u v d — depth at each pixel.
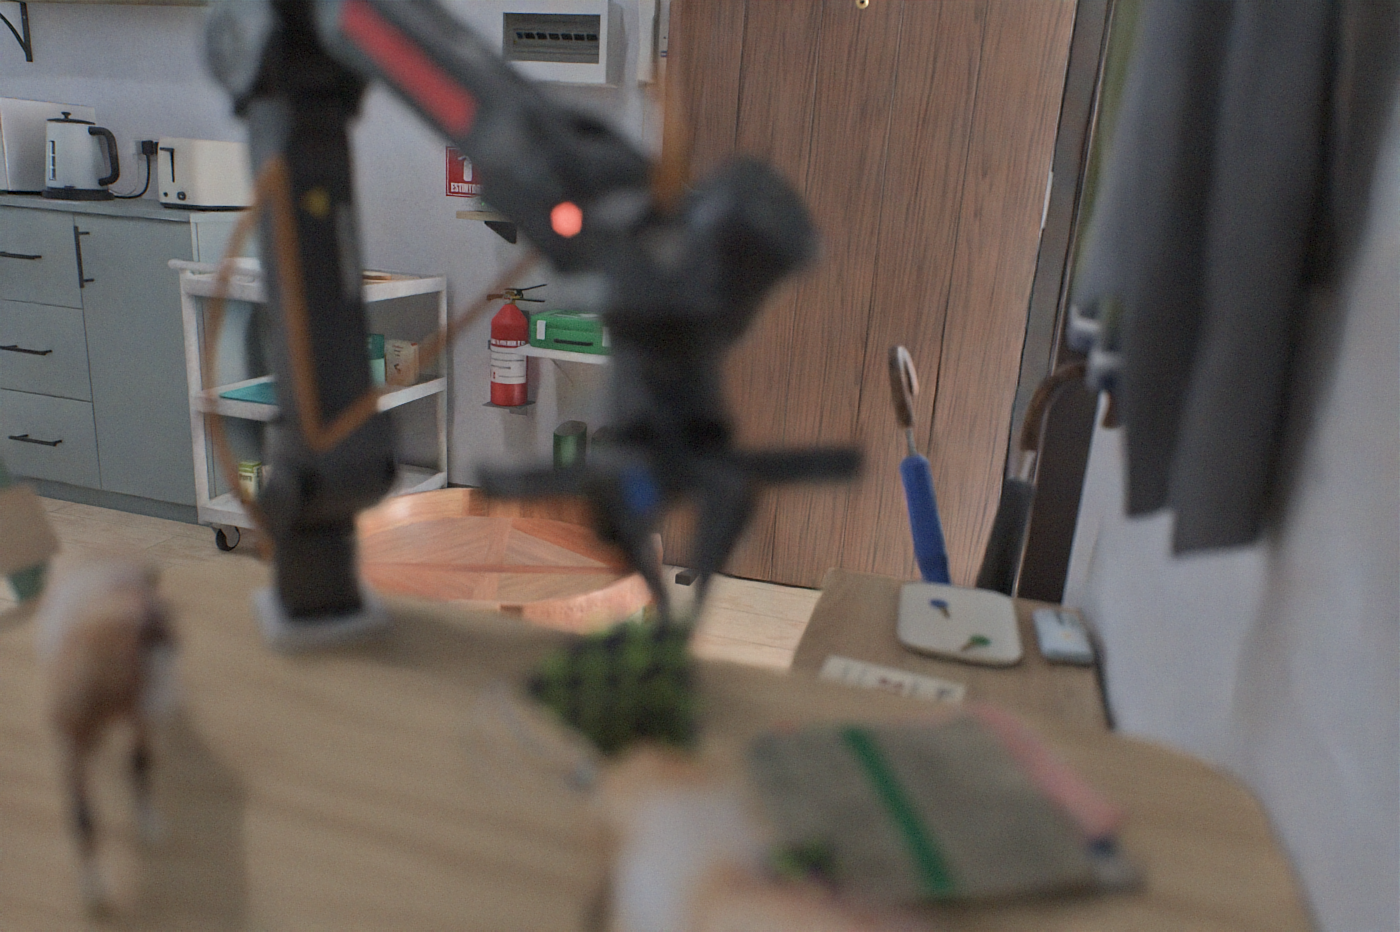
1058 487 1.556
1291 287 0.596
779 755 0.567
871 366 2.524
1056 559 1.584
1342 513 0.517
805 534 2.680
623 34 2.637
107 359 2.795
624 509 0.404
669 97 0.358
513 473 0.432
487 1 2.718
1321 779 0.496
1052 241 2.411
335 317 0.627
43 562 0.835
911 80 2.334
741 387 2.622
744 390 2.622
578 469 0.438
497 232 2.762
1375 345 0.506
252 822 0.490
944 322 2.461
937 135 2.350
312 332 0.615
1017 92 2.285
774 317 2.554
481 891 0.453
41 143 2.926
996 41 2.270
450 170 2.868
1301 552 0.568
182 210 2.687
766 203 0.438
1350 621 0.488
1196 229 0.634
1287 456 0.616
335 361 0.630
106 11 3.059
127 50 3.072
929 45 2.306
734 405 2.639
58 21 3.116
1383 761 0.434
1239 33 0.523
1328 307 0.581
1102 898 0.478
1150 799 0.563
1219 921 0.468
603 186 0.467
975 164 2.345
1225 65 0.605
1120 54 1.049
